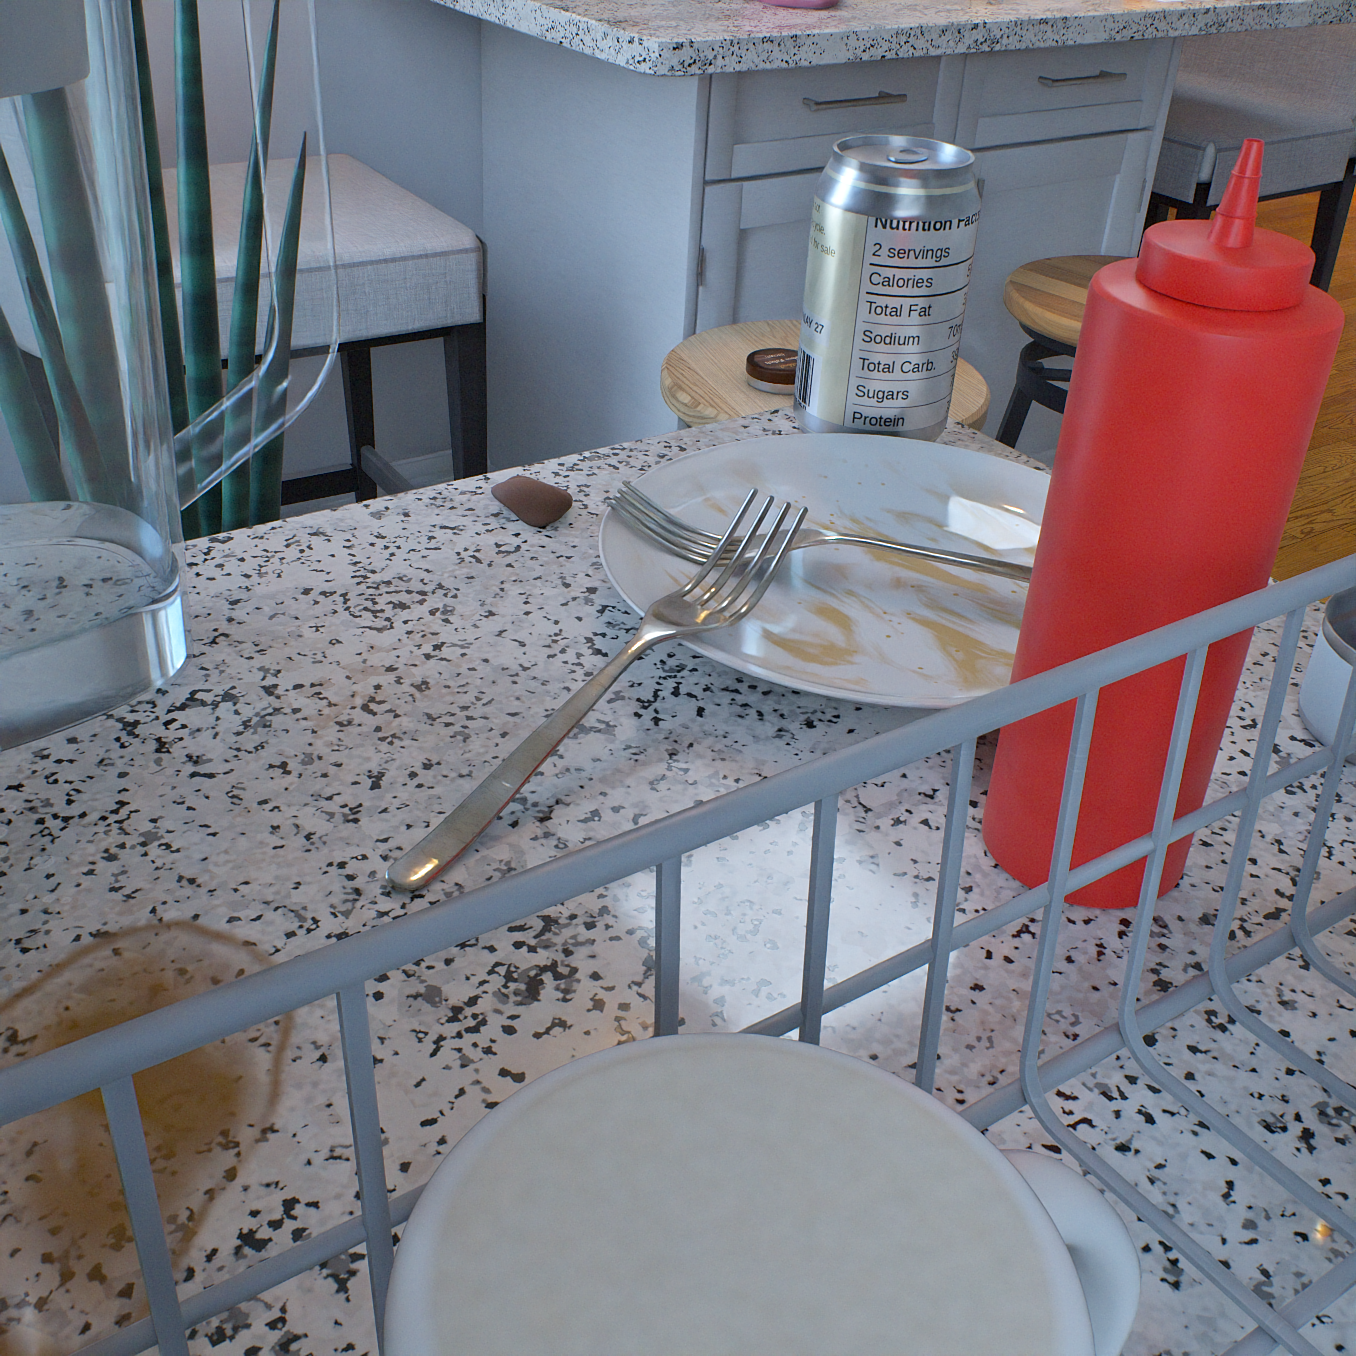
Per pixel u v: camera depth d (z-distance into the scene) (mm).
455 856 400
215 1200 308
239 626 499
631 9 1612
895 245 581
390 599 519
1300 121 2603
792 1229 167
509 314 2360
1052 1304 161
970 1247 166
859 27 1594
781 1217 168
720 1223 167
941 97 2061
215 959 366
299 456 2358
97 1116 324
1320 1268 309
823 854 240
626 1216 167
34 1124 322
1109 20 1797
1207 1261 281
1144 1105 343
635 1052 189
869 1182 173
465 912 200
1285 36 2728
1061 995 372
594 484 607
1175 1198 322
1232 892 329
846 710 476
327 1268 296
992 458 600
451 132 2255
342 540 554
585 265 2141
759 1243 165
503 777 419
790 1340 155
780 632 502
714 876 404
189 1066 337
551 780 436
